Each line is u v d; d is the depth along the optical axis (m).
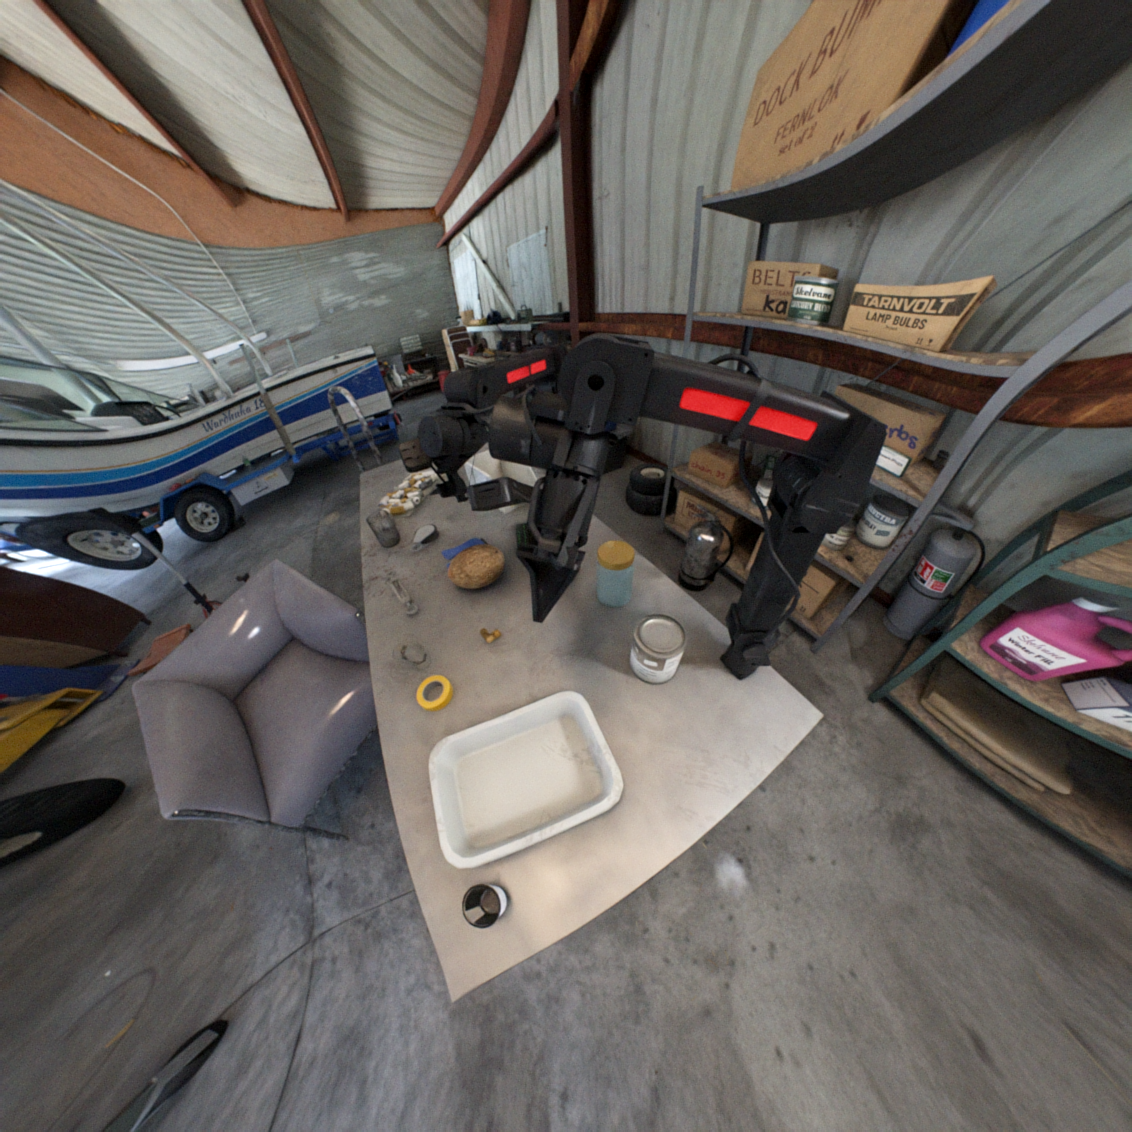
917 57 0.555
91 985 0.730
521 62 1.866
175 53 2.321
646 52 1.251
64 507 2.045
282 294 4.018
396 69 2.100
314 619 0.913
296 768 0.779
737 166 0.795
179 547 2.801
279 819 0.700
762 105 0.697
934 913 0.693
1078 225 0.699
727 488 1.624
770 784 1.049
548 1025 0.615
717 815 0.387
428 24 1.906
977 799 0.862
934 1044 0.580
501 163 2.588
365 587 0.768
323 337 4.925
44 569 2.769
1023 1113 0.556
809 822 0.935
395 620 0.681
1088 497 0.708
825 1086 0.550
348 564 2.181
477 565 0.668
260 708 0.867
